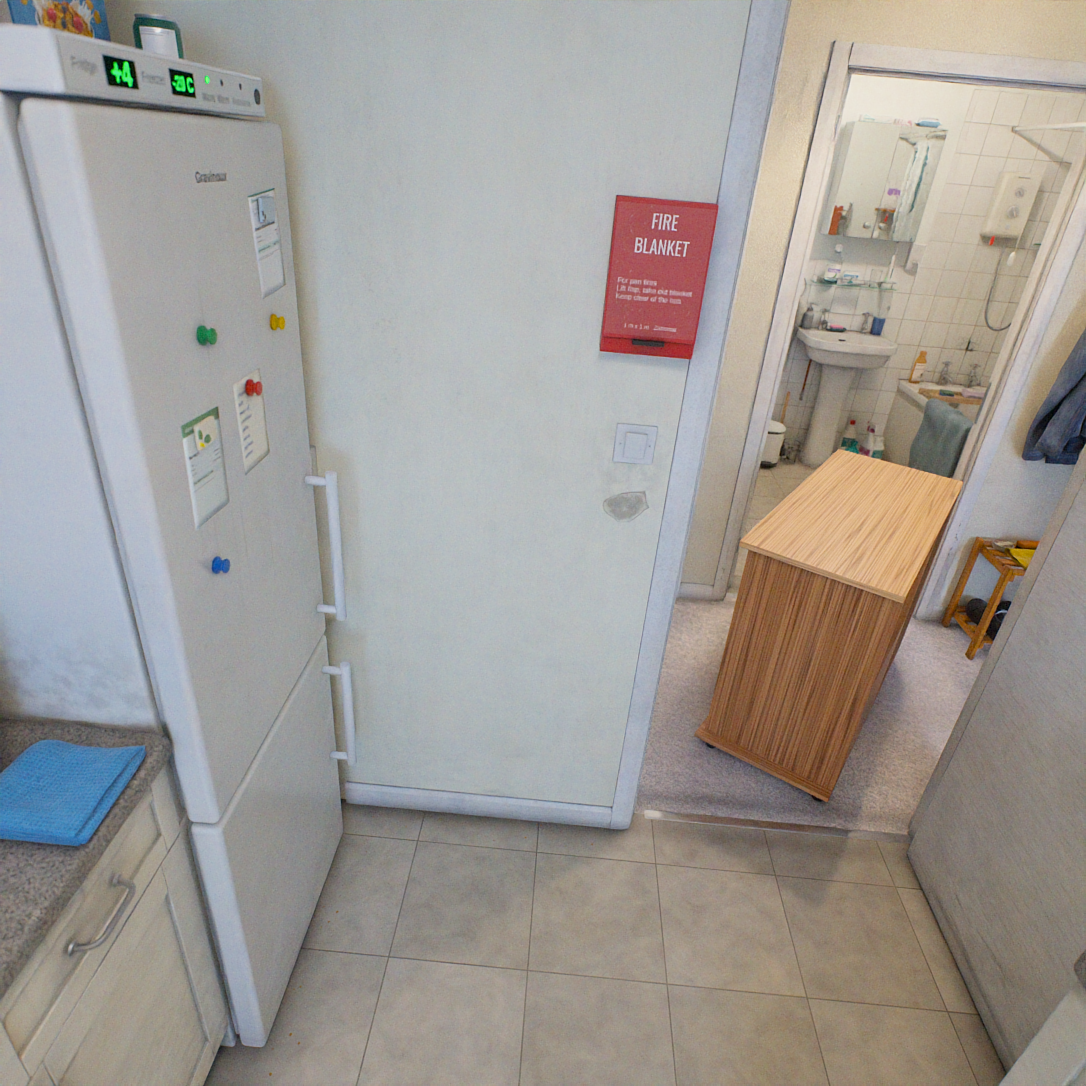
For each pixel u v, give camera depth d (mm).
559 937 1780
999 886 1656
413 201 1329
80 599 953
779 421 4962
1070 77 2232
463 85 1237
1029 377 2687
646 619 1725
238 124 1012
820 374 4794
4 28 652
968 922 1758
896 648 2707
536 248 1356
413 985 1652
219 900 1248
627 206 1263
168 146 847
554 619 1759
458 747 1980
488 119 1259
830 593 1961
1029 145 4111
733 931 1829
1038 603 1613
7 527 905
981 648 2932
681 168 1280
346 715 1685
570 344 1439
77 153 701
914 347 4678
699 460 1533
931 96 4023
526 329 1429
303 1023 1564
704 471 2935
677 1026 1617
